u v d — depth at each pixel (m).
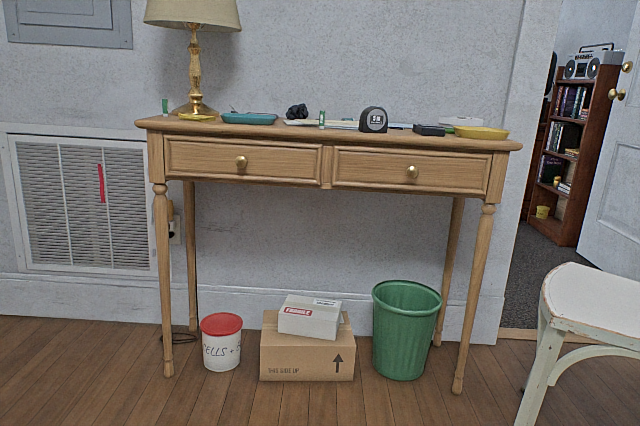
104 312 1.676
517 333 1.764
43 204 1.569
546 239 2.930
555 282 1.123
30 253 1.619
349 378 1.429
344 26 1.387
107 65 1.431
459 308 1.649
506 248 1.573
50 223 1.585
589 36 2.974
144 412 1.249
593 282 1.143
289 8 1.374
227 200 1.559
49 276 1.644
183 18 1.130
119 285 1.652
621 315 0.983
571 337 1.759
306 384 1.404
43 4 1.371
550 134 3.005
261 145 1.160
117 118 1.481
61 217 1.577
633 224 2.219
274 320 1.513
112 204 1.562
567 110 2.880
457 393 1.394
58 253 1.621
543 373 1.000
